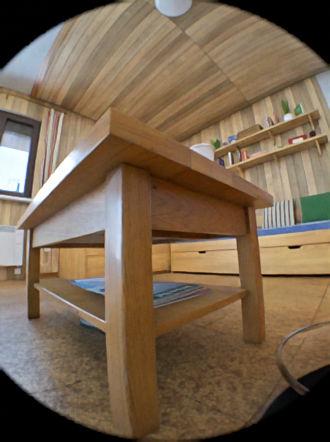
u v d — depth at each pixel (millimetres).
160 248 2517
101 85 2379
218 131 3213
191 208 376
